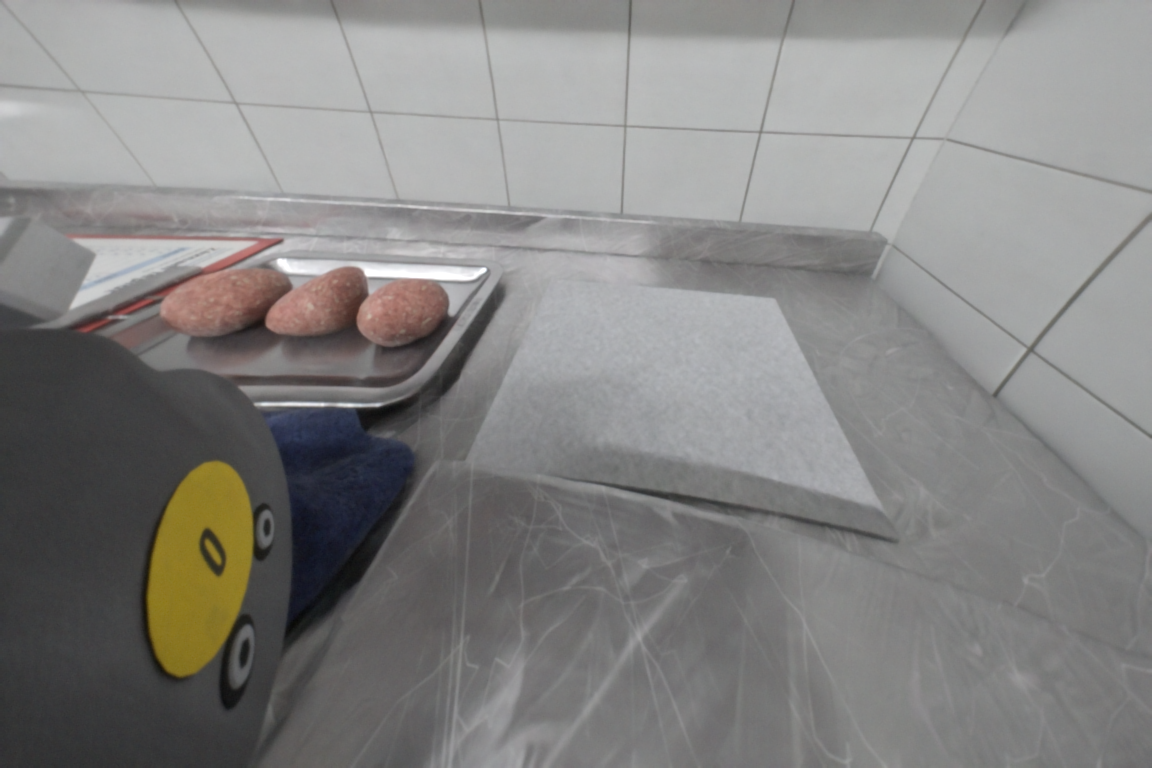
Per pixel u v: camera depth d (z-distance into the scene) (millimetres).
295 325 283
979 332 318
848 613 123
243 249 420
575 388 257
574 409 243
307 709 109
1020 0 308
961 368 296
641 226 403
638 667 111
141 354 291
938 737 109
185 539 51
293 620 171
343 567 183
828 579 128
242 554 60
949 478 224
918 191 387
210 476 58
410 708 107
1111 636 182
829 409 252
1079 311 257
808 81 347
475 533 134
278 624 64
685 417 240
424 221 430
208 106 423
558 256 419
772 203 410
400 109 402
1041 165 282
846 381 276
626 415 240
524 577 125
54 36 404
